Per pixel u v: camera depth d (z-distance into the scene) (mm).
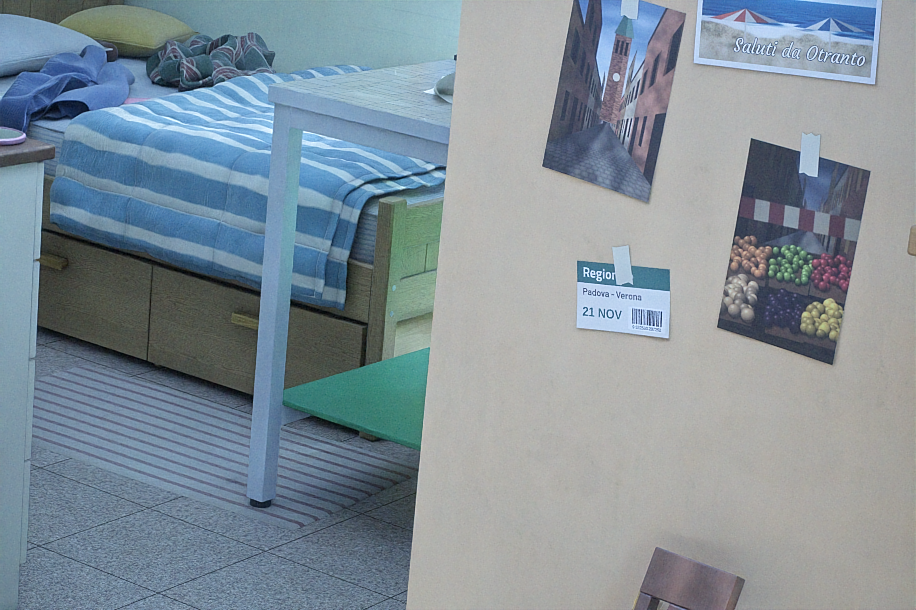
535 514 1949
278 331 4787
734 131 1781
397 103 4596
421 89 4763
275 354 4796
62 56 6208
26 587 4394
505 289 1928
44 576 4451
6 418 4155
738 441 1825
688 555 1869
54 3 6979
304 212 5323
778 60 1749
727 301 1808
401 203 5236
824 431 1780
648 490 1881
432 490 2008
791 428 1796
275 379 4815
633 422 1878
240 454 5192
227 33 7011
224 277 5489
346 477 5112
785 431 1799
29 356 4170
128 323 5736
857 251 1739
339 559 4668
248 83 6136
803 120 1746
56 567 4498
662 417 1861
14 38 6323
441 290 1967
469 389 1967
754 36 1757
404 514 4941
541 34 1867
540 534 1950
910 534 1752
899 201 1712
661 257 1837
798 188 1757
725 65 1774
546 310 1908
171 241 5534
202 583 4489
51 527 4691
